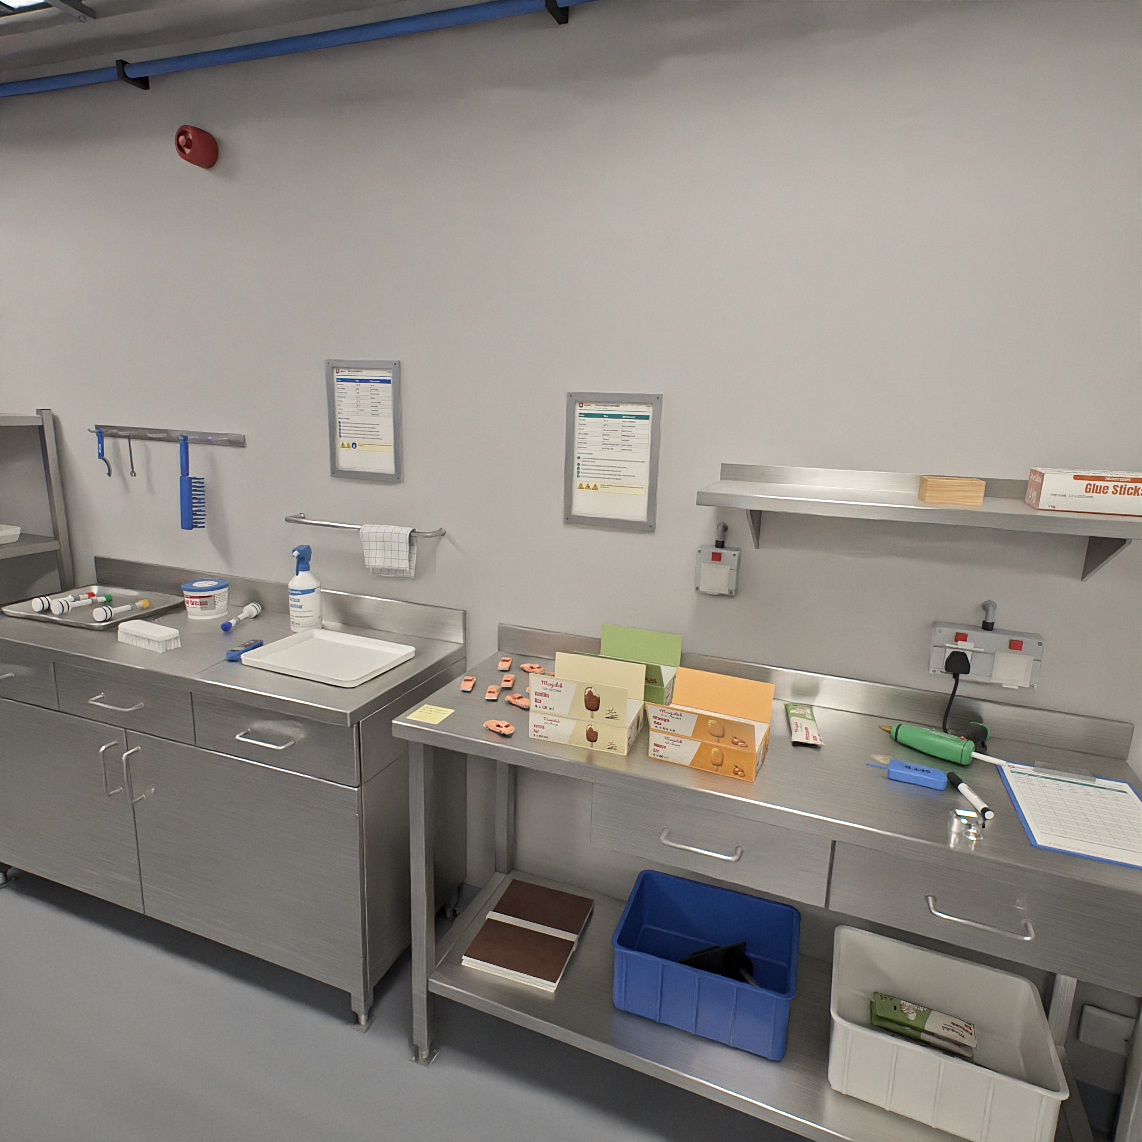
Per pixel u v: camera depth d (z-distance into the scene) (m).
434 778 1.990
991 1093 1.347
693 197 1.615
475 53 1.735
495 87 1.733
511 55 1.704
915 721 1.635
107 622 2.088
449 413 1.953
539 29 1.669
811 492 1.511
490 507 1.963
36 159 2.320
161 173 2.151
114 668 1.867
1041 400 1.450
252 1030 1.854
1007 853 1.170
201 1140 1.591
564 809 2.067
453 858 2.149
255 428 2.213
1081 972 1.170
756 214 1.575
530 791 2.099
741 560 1.735
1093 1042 1.631
